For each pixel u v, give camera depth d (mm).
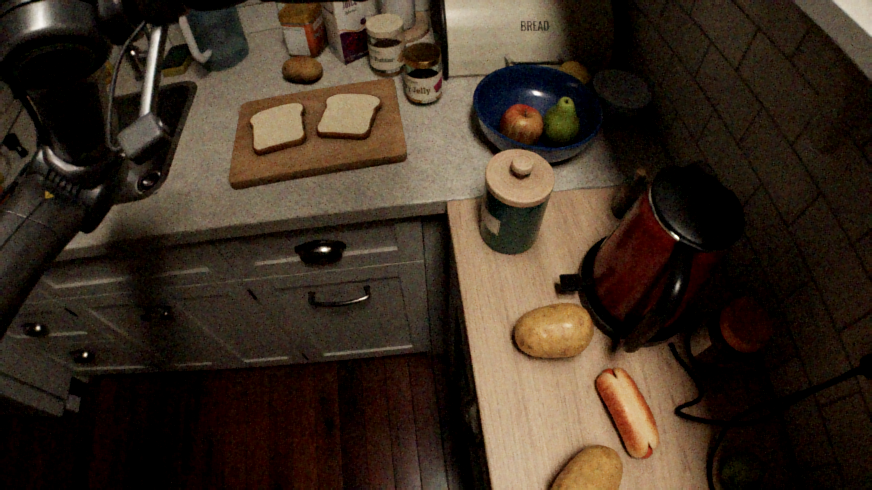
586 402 551
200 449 1321
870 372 346
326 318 1132
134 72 911
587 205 718
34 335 956
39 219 334
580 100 786
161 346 1181
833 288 431
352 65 917
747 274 598
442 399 1439
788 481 476
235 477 1281
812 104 430
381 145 756
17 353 1077
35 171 365
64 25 164
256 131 763
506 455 518
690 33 646
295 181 743
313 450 1341
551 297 631
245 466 1302
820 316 454
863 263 384
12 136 817
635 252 495
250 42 986
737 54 547
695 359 560
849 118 366
